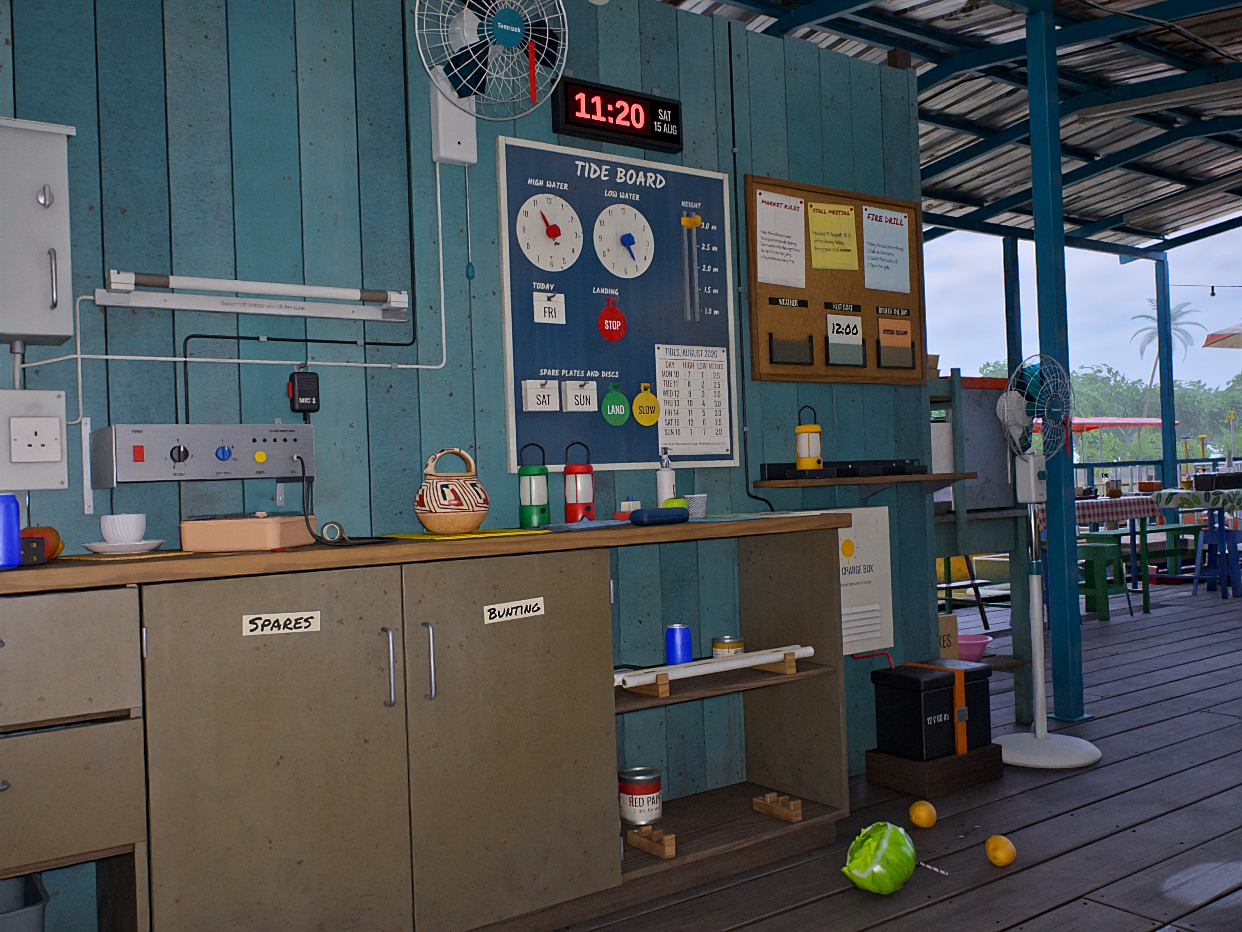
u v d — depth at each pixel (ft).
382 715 6.898
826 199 11.114
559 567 7.677
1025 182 24.547
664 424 9.824
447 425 8.666
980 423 13.439
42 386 7.032
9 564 5.772
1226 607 23.483
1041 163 13.805
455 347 8.725
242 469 6.952
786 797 9.173
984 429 13.481
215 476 6.856
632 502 9.160
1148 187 25.941
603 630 7.874
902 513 11.701
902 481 10.781
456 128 8.598
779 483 10.178
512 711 7.430
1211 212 28.573
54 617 5.856
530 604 7.533
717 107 10.371
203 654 6.289
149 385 7.403
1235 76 17.398
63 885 7.020
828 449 11.090
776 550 9.901
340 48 8.245
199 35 7.654
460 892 7.171
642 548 9.717
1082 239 27.856
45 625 5.831
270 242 7.899
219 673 6.336
